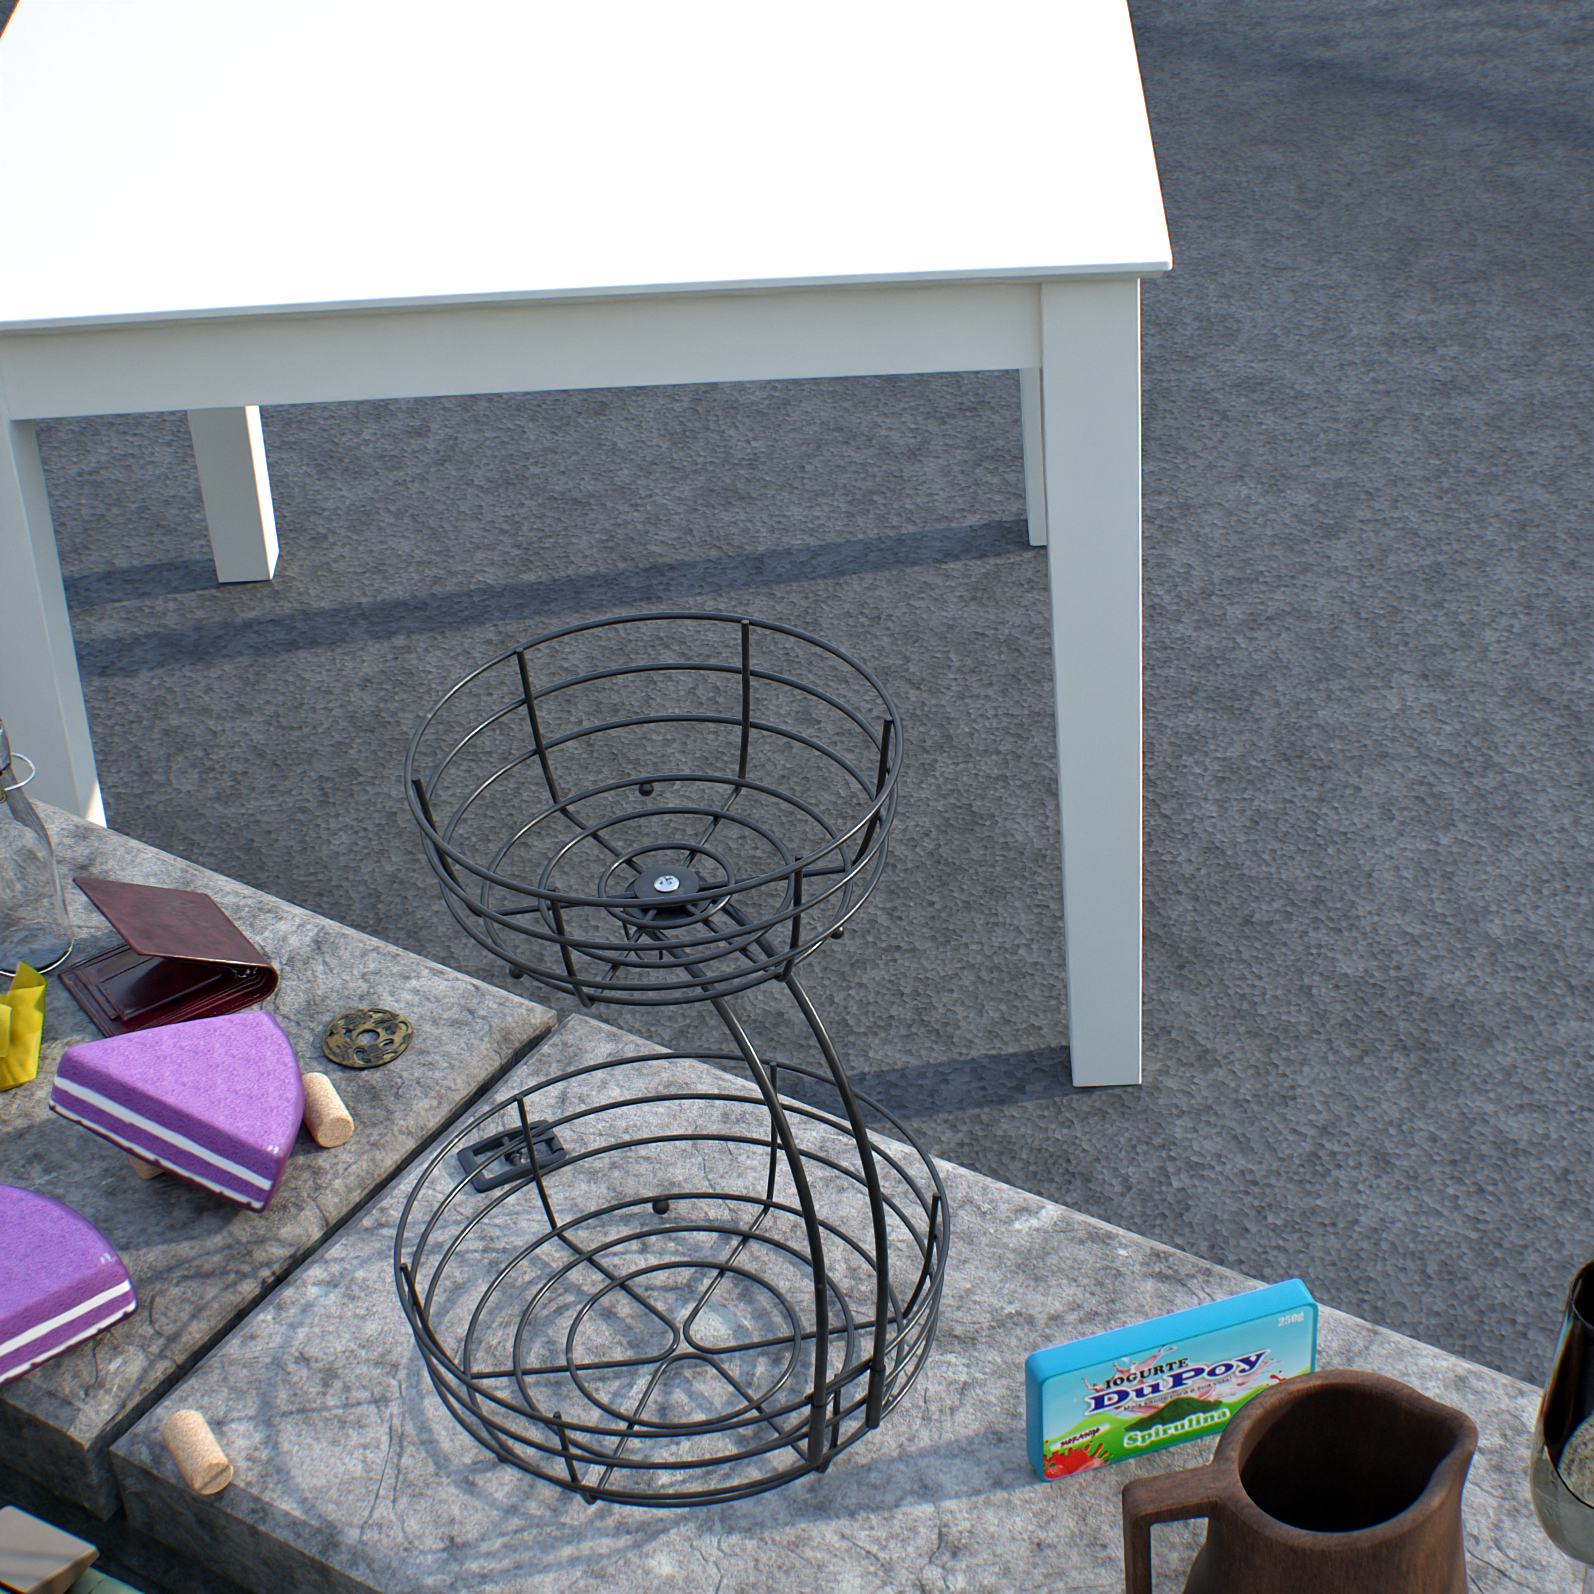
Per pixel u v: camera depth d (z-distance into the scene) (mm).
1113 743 3163
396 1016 2065
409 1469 1773
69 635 3185
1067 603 3073
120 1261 1833
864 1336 1831
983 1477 1745
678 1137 1908
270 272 2918
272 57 3283
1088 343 2917
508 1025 2058
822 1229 1901
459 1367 1831
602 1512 1742
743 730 1664
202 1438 1765
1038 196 2946
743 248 2898
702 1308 1856
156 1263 1910
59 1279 1819
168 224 3006
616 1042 2037
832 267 2862
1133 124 3051
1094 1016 3356
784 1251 1888
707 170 3022
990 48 3197
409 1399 1813
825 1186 1929
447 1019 2064
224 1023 1964
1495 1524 1696
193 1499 1781
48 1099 2025
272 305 2873
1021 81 3135
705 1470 1761
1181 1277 1854
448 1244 1908
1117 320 2903
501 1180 1940
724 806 1657
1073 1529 1713
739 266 2873
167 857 2217
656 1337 1840
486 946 1540
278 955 2124
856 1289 1861
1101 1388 1710
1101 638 3095
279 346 2939
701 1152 1958
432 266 2907
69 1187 1963
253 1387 1826
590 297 2875
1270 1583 1498
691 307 2914
